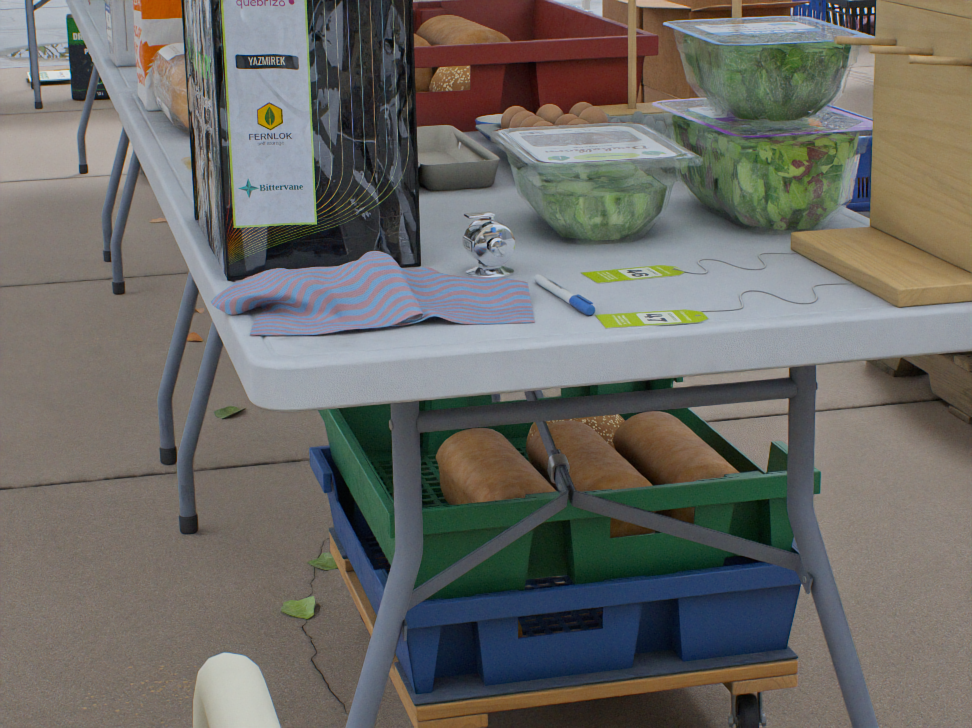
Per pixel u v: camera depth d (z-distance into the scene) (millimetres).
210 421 4122
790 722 2733
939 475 3698
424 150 2790
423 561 2462
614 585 2507
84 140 6904
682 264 2100
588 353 1826
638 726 2731
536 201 2246
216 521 3548
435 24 3377
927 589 3174
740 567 2549
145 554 3399
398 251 2112
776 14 5627
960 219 1961
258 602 3184
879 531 3426
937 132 1994
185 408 4214
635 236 2238
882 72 2106
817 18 9998
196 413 3436
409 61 2063
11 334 4838
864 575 3237
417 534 2030
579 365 1827
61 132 7817
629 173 2259
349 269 1919
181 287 5269
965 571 3243
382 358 1783
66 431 4078
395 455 2009
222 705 733
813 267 2074
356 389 1783
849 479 3687
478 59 2910
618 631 2550
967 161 1937
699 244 2191
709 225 2286
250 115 2039
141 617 3136
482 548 2148
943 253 2003
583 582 2529
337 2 2030
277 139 2051
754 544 2184
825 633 2180
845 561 3297
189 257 2299
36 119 8157
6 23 11810
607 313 1909
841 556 3319
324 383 1775
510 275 2066
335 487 2949
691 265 2095
